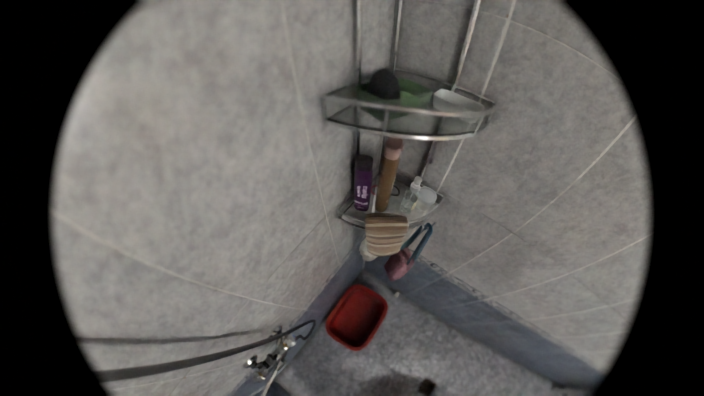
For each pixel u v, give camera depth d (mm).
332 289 953
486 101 245
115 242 85
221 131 137
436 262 749
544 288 406
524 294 492
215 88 110
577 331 370
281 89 164
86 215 58
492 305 688
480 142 307
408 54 266
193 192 141
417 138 217
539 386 820
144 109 73
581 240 244
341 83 230
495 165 316
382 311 1297
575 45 89
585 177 184
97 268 72
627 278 164
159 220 119
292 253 378
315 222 397
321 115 238
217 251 200
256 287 318
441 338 1244
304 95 193
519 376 932
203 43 80
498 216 392
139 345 119
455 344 1202
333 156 321
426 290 1060
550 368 700
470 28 167
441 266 746
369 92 222
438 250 676
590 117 130
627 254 154
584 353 384
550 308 429
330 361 1184
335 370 1144
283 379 1084
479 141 308
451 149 365
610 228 176
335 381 1095
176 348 180
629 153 101
